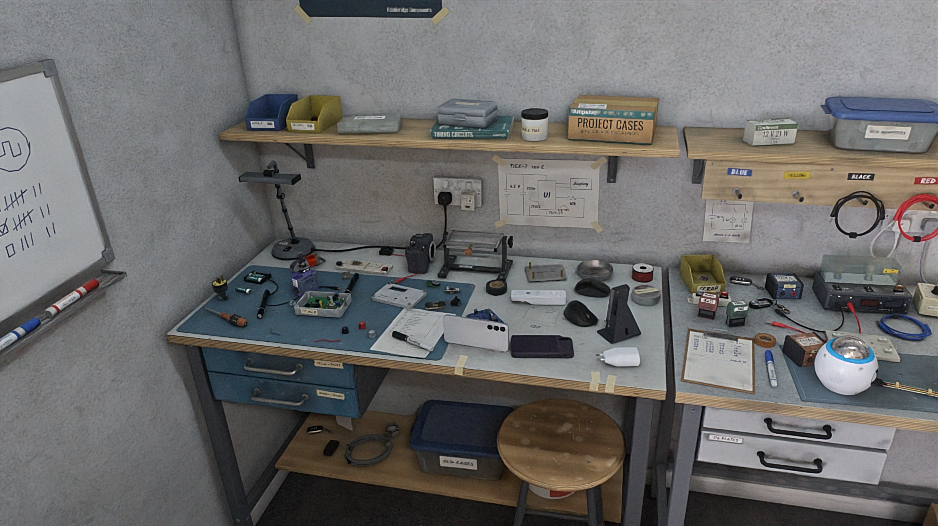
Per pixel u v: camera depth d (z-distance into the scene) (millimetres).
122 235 1577
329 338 1679
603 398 2260
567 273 1952
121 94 1540
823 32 1619
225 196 1972
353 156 2062
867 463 1459
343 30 1889
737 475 2187
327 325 1734
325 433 2358
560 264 1988
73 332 1456
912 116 1480
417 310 1786
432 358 1586
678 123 1794
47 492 1420
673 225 1927
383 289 1876
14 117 1264
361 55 1910
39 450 1392
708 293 1698
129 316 1620
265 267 2046
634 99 1728
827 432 1423
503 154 1947
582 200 1955
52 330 1401
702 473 2216
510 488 2101
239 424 2142
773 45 1656
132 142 1586
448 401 2285
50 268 1370
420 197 2073
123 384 1618
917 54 1594
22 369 1337
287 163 2127
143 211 1640
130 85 1566
